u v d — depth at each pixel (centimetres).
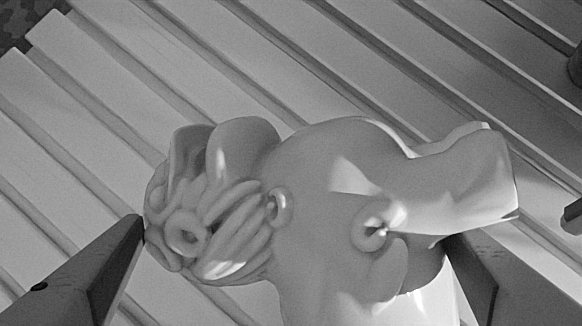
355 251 13.3
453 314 14.9
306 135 14.7
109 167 28.8
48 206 28.3
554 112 29.1
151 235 15.2
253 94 31.0
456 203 12.8
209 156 14.7
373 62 30.1
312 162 13.9
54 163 29.0
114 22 31.2
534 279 11.5
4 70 30.6
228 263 14.4
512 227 27.3
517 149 29.7
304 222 13.7
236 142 15.1
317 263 13.6
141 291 27.0
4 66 30.6
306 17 30.9
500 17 30.6
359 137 14.1
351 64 30.1
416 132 29.0
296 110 29.4
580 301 26.3
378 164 13.7
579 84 28.9
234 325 26.5
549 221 27.4
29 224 28.2
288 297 14.7
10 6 53.0
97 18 31.3
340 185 13.5
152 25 31.1
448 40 30.3
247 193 14.4
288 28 30.8
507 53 30.0
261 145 16.1
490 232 27.3
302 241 13.8
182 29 32.1
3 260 27.6
